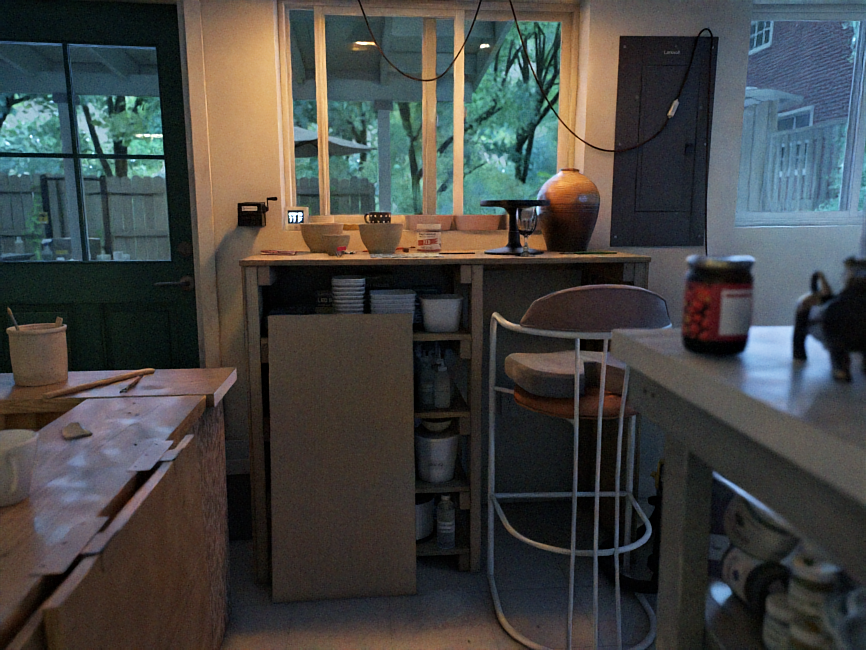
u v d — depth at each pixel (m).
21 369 1.786
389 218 2.687
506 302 2.753
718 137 2.729
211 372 1.939
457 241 2.695
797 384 0.653
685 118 2.697
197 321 2.647
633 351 0.889
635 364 0.883
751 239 2.809
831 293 0.735
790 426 0.556
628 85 2.659
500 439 2.842
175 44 2.611
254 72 2.525
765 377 0.681
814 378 0.677
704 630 0.889
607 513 2.618
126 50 4.729
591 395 1.836
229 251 2.617
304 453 2.149
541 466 2.879
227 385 1.874
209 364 2.665
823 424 0.530
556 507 2.844
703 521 0.864
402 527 2.185
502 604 2.142
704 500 0.860
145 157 2.675
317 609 2.118
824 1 2.778
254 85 2.532
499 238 2.709
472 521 2.302
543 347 2.797
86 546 0.933
